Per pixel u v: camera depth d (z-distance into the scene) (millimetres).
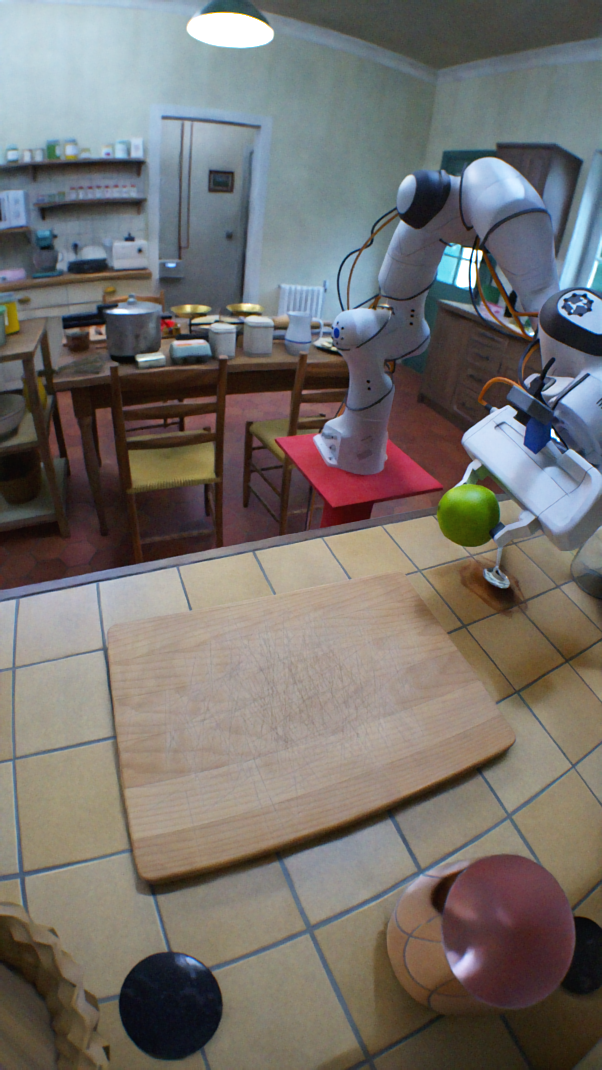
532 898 223
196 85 2409
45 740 340
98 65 2064
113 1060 169
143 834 278
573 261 2522
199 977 217
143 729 345
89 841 283
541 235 465
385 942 248
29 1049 159
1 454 1504
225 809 302
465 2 1624
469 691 406
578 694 433
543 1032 189
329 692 395
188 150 3695
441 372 3278
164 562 534
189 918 252
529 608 536
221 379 1300
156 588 501
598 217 2313
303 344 1703
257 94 2599
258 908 263
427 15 1873
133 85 2254
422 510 685
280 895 272
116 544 1869
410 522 657
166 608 479
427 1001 181
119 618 460
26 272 2835
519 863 221
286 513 1808
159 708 362
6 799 292
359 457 1057
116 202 2783
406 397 3715
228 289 4920
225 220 4359
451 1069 176
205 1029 190
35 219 2613
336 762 342
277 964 233
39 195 2431
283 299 3743
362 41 2433
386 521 650
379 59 2621
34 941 176
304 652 428
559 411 402
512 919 239
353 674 413
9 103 1994
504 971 213
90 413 1519
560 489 376
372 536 620
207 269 4663
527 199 445
